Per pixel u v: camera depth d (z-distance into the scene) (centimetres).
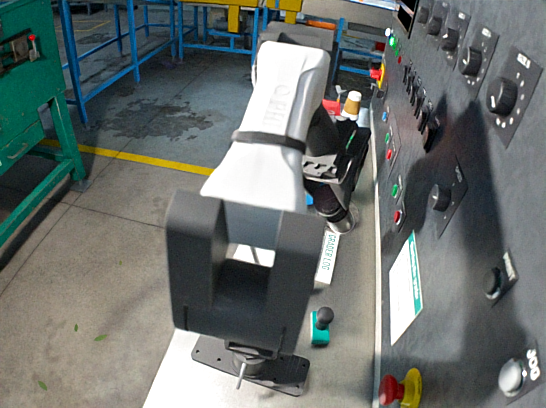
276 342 22.5
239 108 316.5
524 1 24.9
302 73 26.9
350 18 330.6
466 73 37.2
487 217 30.4
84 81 346.2
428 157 51.9
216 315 22.4
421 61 63.7
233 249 74.5
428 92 56.7
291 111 24.3
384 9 313.7
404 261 53.4
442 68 50.3
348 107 120.6
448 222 39.7
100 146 253.3
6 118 135.7
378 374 53.1
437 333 35.6
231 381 53.3
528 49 25.0
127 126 277.9
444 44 44.9
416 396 35.6
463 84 40.7
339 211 50.7
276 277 19.4
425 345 37.9
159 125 282.4
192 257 19.6
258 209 20.0
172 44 388.4
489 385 22.8
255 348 50.3
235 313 22.3
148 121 286.3
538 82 23.4
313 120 39.8
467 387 26.0
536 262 21.3
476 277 30.2
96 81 346.7
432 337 36.6
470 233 33.4
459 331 30.8
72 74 233.7
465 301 31.2
